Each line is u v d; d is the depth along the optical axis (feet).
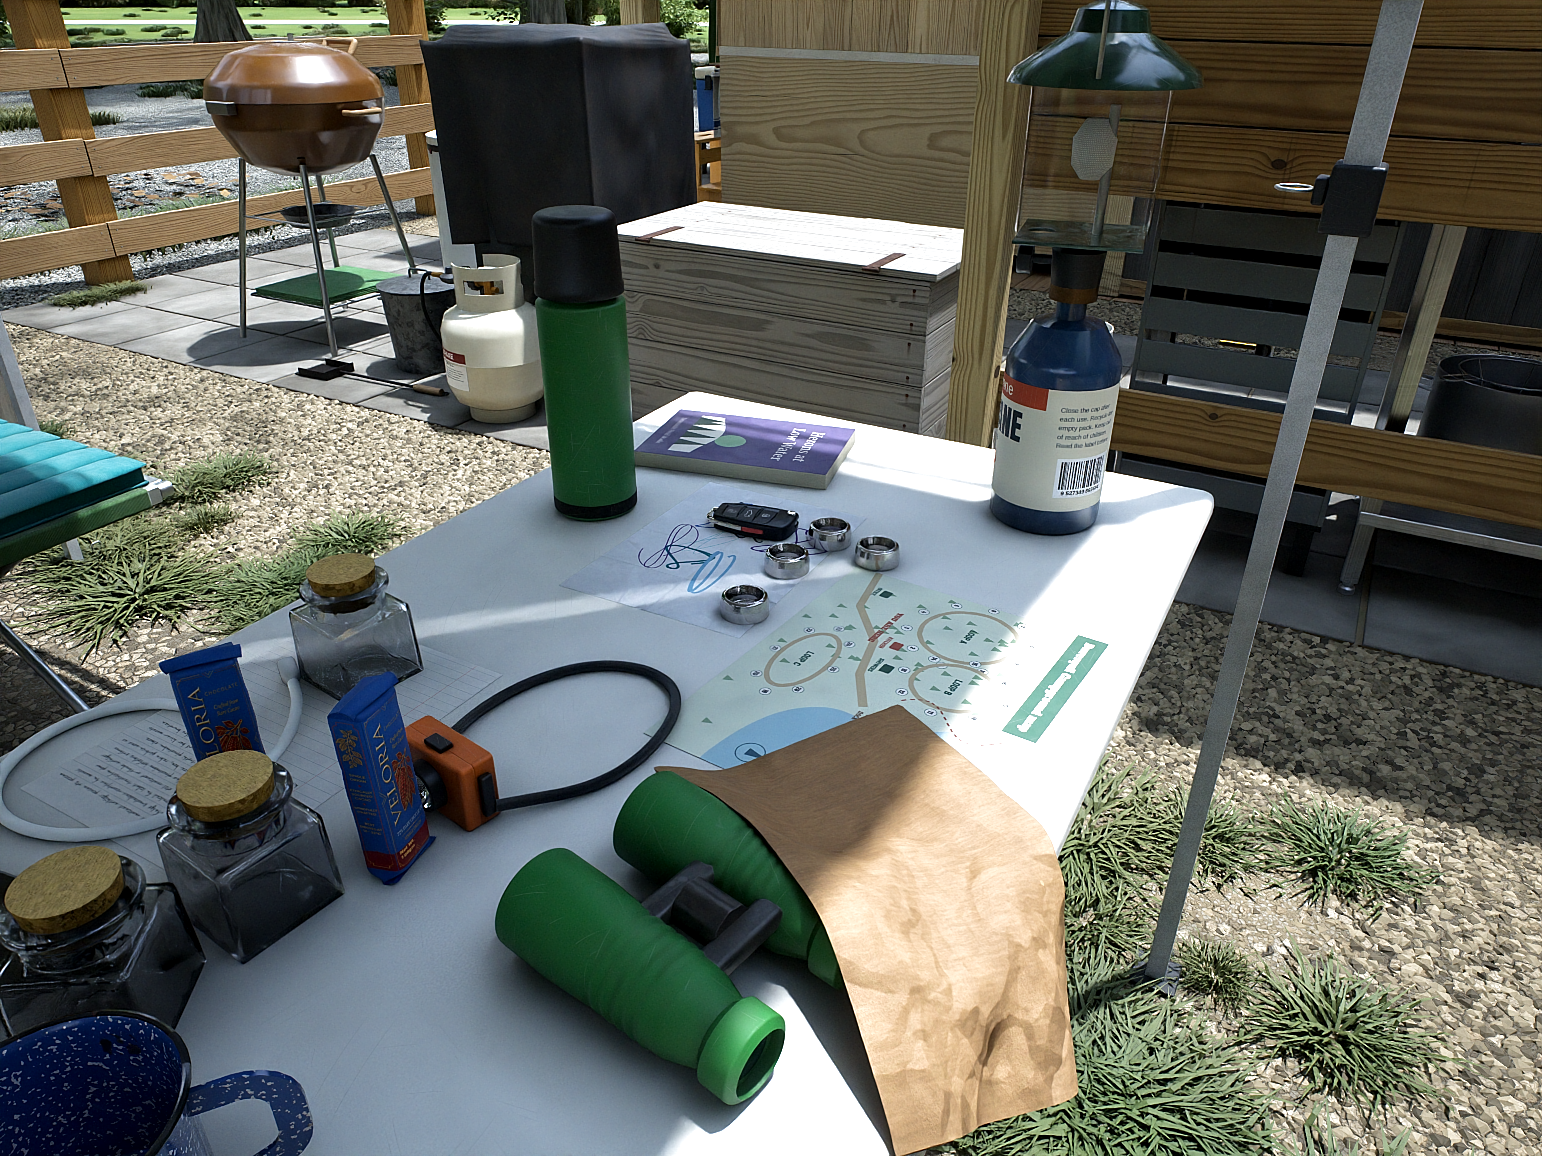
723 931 1.655
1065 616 2.753
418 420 10.791
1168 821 5.684
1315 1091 4.307
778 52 16.769
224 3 56.966
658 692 2.441
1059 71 2.553
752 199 18.036
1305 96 6.479
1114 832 5.505
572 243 2.828
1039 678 2.501
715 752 2.248
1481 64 6.023
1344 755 6.218
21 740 6.214
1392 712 6.574
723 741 2.281
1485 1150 4.098
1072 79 2.534
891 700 2.418
